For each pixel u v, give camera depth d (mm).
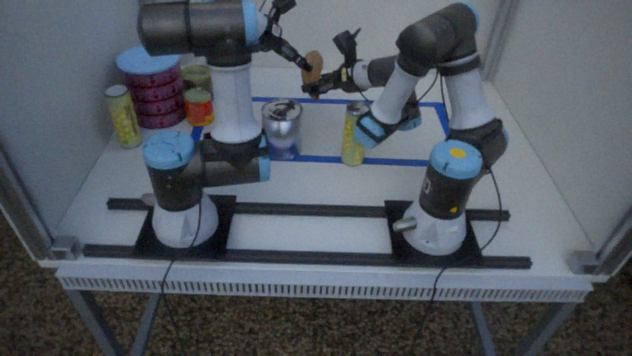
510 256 849
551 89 1082
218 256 816
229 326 1592
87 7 980
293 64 1454
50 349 1491
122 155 1075
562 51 1036
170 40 621
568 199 997
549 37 1095
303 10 1331
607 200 864
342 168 1068
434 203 783
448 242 820
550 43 1090
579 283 833
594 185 906
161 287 764
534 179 1065
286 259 830
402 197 997
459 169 719
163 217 800
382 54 1428
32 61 789
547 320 994
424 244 829
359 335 1585
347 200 983
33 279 1707
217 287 828
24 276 1715
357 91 978
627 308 1706
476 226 936
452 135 838
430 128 1217
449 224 804
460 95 789
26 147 782
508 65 1324
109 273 811
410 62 718
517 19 1270
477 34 1377
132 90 1089
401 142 1161
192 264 832
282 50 990
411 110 907
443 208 780
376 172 1062
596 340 1595
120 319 1593
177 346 1524
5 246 1825
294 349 1534
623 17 827
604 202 872
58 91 879
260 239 886
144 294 1679
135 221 910
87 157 1011
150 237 844
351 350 1539
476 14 760
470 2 1309
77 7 937
